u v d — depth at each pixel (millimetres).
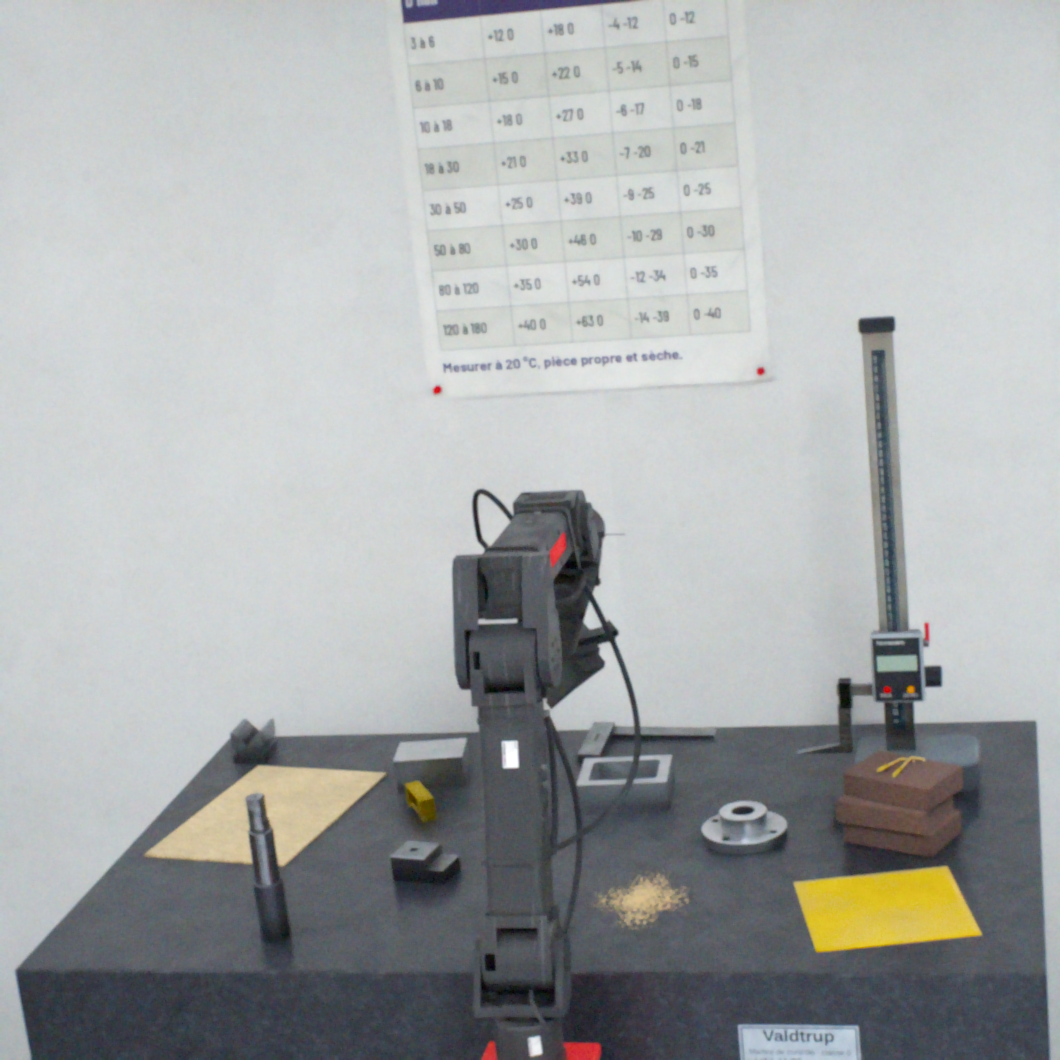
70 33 2564
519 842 1851
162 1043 2099
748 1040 1968
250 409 2657
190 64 2545
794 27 2393
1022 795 2274
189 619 2759
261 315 2619
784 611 2593
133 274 2637
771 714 2635
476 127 2495
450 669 2705
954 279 2438
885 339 2198
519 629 1851
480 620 2677
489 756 1853
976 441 2486
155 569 2748
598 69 2448
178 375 2664
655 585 2617
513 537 1939
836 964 1948
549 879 1876
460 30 2466
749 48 2409
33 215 2641
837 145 2421
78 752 2849
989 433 2481
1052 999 2670
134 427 2696
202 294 2626
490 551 1897
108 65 2566
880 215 2434
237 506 2699
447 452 2622
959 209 2414
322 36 2503
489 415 2597
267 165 2562
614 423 2568
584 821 2324
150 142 2583
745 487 2558
